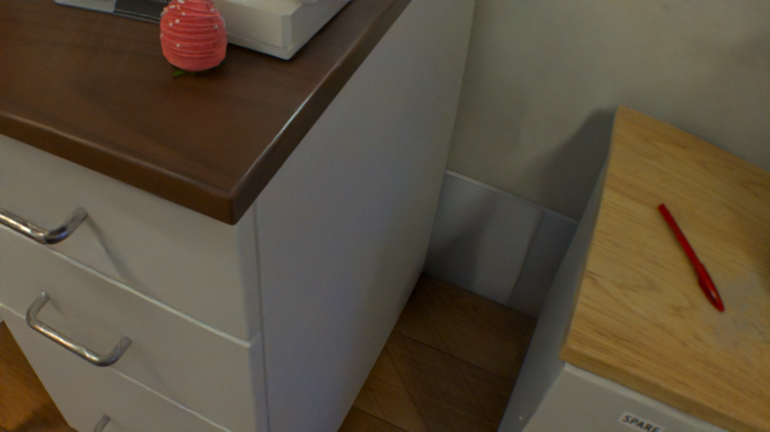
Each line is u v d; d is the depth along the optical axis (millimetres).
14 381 1096
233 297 414
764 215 586
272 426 592
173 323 489
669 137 672
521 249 1016
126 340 558
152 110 352
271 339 483
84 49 398
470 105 892
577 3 689
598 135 801
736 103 636
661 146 662
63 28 418
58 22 425
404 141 639
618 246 574
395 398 1037
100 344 612
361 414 1025
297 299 504
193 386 561
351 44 383
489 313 1125
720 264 550
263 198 369
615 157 652
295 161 391
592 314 529
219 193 311
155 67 379
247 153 326
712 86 645
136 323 527
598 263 563
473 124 913
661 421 499
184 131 339
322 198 465
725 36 591
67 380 775
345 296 653
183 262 416
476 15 784
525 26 755
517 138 885
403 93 567
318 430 821
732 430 458
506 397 1019
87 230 456
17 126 365
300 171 405
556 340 656
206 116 346
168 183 325
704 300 525
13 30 424
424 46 578
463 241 1079
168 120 346
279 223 406
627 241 577
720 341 495
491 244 1047
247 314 424
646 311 525
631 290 541
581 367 521
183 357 526
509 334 1094
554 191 910
